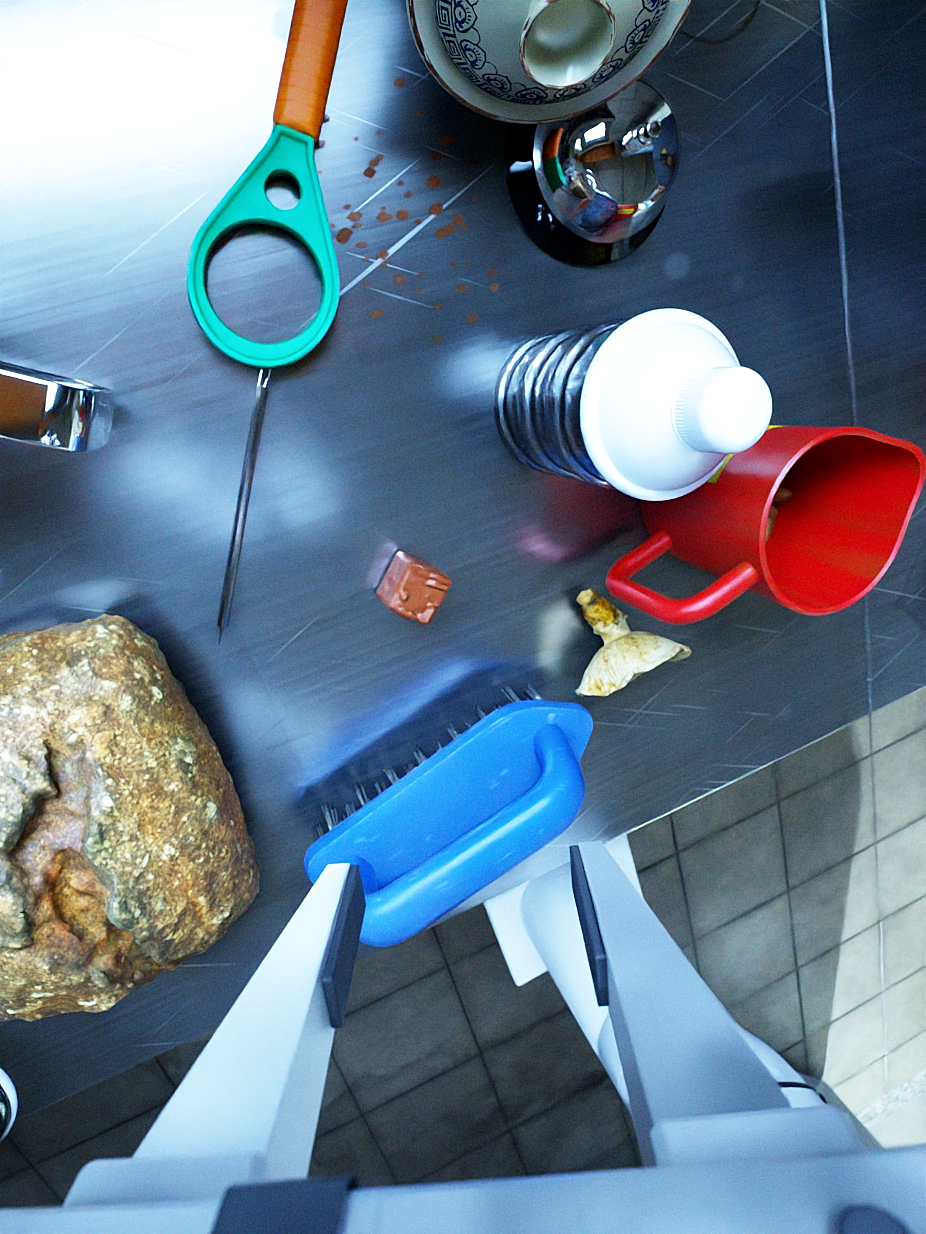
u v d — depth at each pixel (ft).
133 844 0.865
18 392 0.678
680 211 1.133
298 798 1.209
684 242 1.150
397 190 0.994
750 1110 0.284
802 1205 0.193
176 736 0.934
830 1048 7.031
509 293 1.084
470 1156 5.802
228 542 1.056
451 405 1.104
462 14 0.753
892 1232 0.179
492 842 1.029
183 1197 0.265
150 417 0.977
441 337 1.071
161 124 0.886
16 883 0.804
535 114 0.904
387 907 1.007
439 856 1.035
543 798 1.045
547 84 0.779
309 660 1.147
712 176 1.133
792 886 6.126
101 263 0.908
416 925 1.022
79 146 0.866
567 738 1.193
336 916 0.441
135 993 1.215
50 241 0.884
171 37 0.864
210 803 0.956
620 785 1.425
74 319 0.916
